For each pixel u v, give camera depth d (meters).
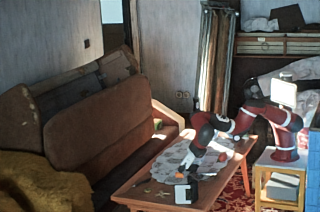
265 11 5.206
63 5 4.128
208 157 3.329
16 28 3.524
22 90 2.847
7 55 3.441
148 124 3.968
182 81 5.766
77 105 3.145
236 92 5.003
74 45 4.342
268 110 2.950
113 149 3.431
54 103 3.559
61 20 4.112
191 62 5.661
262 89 4.610
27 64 3.682
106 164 3.364
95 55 4.731
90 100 3.270
